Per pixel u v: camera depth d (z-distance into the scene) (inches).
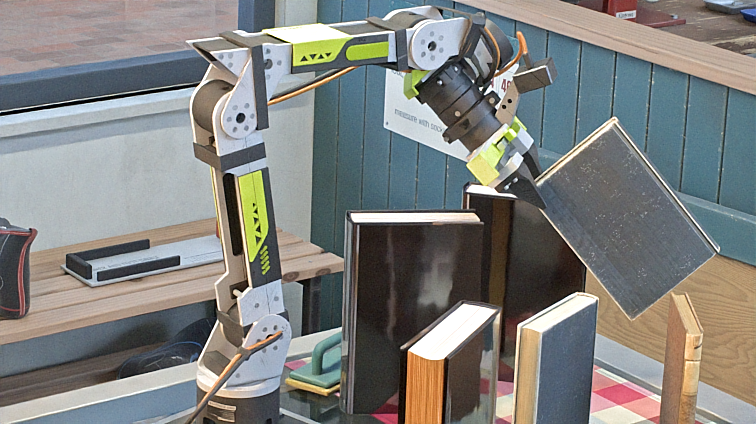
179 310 188.29
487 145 91.36
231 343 91.45
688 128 152.38
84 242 178.22
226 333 91.22
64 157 176.46
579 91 161.40
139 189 182.05
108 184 179.93
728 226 145.21
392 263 94.88
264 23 187.34
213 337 91.61
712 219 146.17
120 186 180.75
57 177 176.57
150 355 173.62
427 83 92.03
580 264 98.71
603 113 159.58
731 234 145.14
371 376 96.48
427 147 178.24
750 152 147.70
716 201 151.26
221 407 90.04
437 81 91.49
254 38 87.75
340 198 190.00
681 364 89.38
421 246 94.80
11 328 158.62
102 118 175.40
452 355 79.59
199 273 171.93
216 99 85.99
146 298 165.91
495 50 91.63
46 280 168.95
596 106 160.10
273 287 89.75
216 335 91.67
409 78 92.38
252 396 89.93
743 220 144.13
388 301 95.43
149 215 183.45
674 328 91.54
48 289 166.99
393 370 96.51
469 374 81.79
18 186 174.46
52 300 164.67
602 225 93.37
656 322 152.47
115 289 167.59
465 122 92.17
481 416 84.08
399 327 95.89
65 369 178.33
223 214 89.79
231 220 90.34
